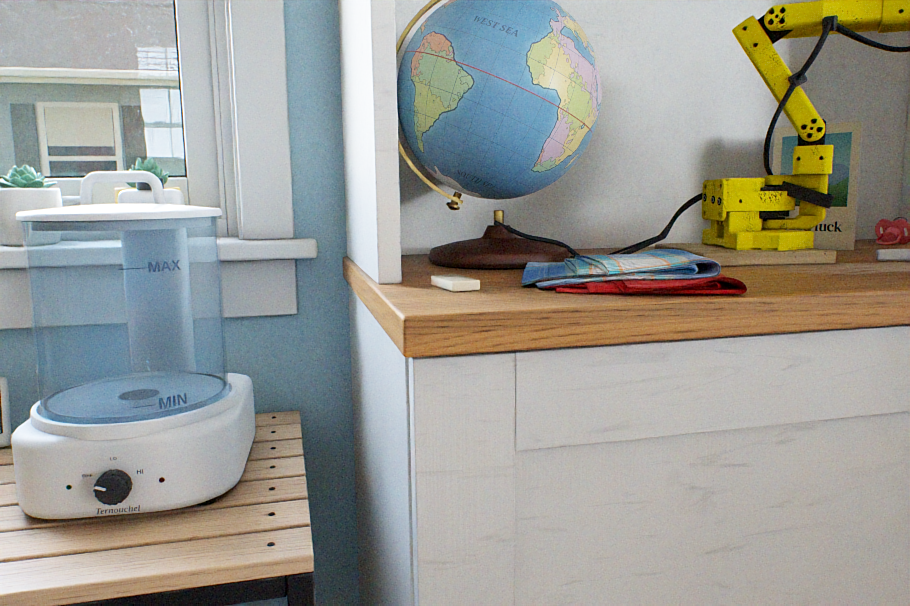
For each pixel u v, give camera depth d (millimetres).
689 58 937
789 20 707
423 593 493
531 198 914
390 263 601
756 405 536
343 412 922
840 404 554
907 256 726
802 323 518
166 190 700
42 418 576
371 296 600
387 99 581
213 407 606
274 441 753
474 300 508
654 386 513
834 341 544
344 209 886
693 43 936
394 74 579
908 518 597
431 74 662
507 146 664
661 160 949
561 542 522
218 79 907
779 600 577
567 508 519
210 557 514
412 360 469
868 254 812
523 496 509
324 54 854
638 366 507
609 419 508
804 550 576
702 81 947
